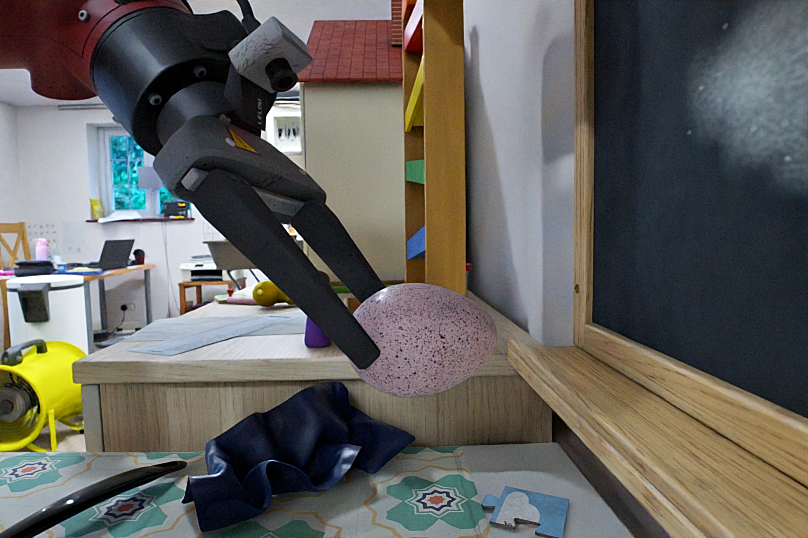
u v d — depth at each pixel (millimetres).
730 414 230
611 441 230
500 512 338
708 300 258
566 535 316
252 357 465
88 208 4499
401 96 927
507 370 467
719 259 248
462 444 479
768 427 205
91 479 393
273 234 237
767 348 216
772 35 207
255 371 460
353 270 310
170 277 4535
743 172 230
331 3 2565
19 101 4239
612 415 269
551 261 538
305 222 323
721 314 248
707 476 200
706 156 257
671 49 285
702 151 260
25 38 297
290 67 295
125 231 4525
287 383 469
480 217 935
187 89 291
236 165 259
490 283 856
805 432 186
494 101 797
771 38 208
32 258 4515
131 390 465
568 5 470
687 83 271
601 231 388
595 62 391
